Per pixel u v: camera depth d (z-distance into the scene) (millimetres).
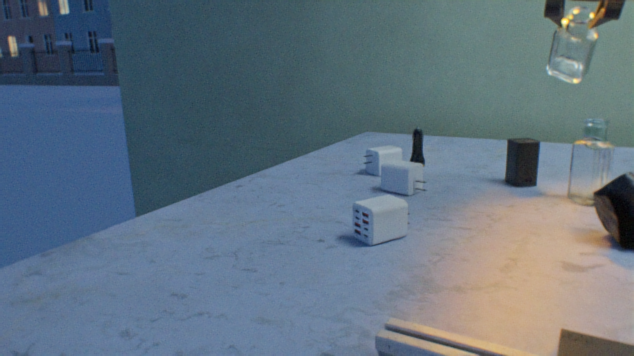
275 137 1660
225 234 626
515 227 620
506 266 511
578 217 649
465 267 511
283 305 445
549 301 439
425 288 469
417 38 1357
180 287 486
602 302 434
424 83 1375
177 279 504
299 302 450
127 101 1968
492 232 606
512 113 1281
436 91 1364
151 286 490
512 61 1254
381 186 796
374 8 1396
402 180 763
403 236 596
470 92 1321
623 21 1123
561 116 1228
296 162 1024
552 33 1197
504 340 382
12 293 484
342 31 1458
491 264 517
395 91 1421
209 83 1745
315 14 1488
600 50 1157
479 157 1020
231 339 395
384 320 416
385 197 603
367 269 514
